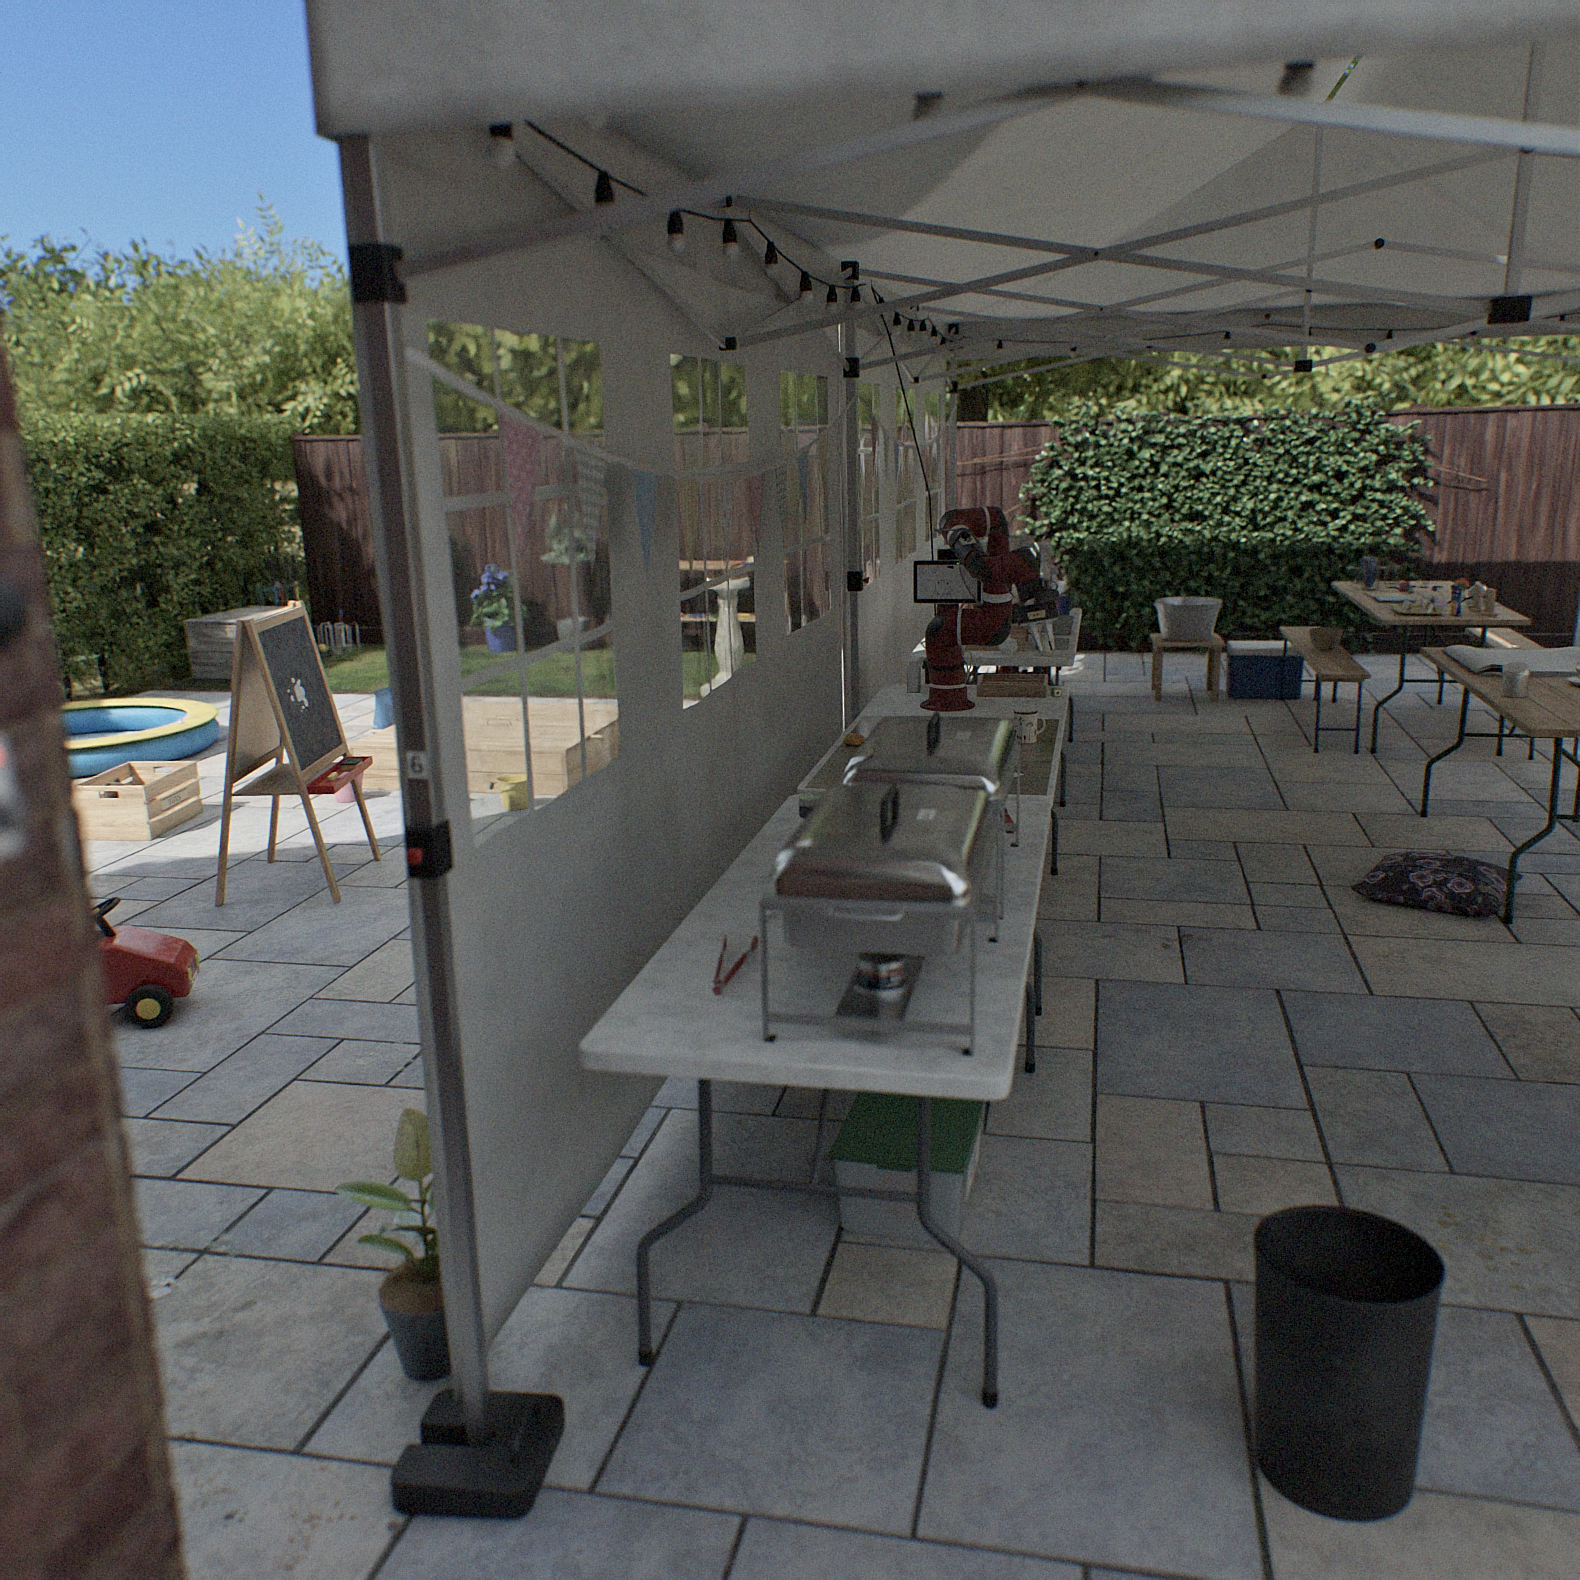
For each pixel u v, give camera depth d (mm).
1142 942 5055
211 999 4750
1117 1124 3758
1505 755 7654
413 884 2357
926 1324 2948
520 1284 2859
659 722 3657
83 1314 1256
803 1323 2960
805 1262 3174
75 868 1225
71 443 9905
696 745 3941
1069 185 5588
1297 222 7944
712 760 4126
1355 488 10614
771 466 4435
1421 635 10875
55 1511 1234
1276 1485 2481
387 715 8140
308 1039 4414
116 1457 1307
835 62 1856
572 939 3060
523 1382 2805
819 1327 2946
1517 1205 3350
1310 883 5648
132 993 4489
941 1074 2377
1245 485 10803
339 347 41813
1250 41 1748
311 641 5999
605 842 3223
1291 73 1856
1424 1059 4102
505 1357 2881
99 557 10226
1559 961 4808
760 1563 2350
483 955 2638
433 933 2320
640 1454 2601
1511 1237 3223
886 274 5770
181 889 5916
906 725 3443
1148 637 11210
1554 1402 2695
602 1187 3507
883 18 1829
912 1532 2413
